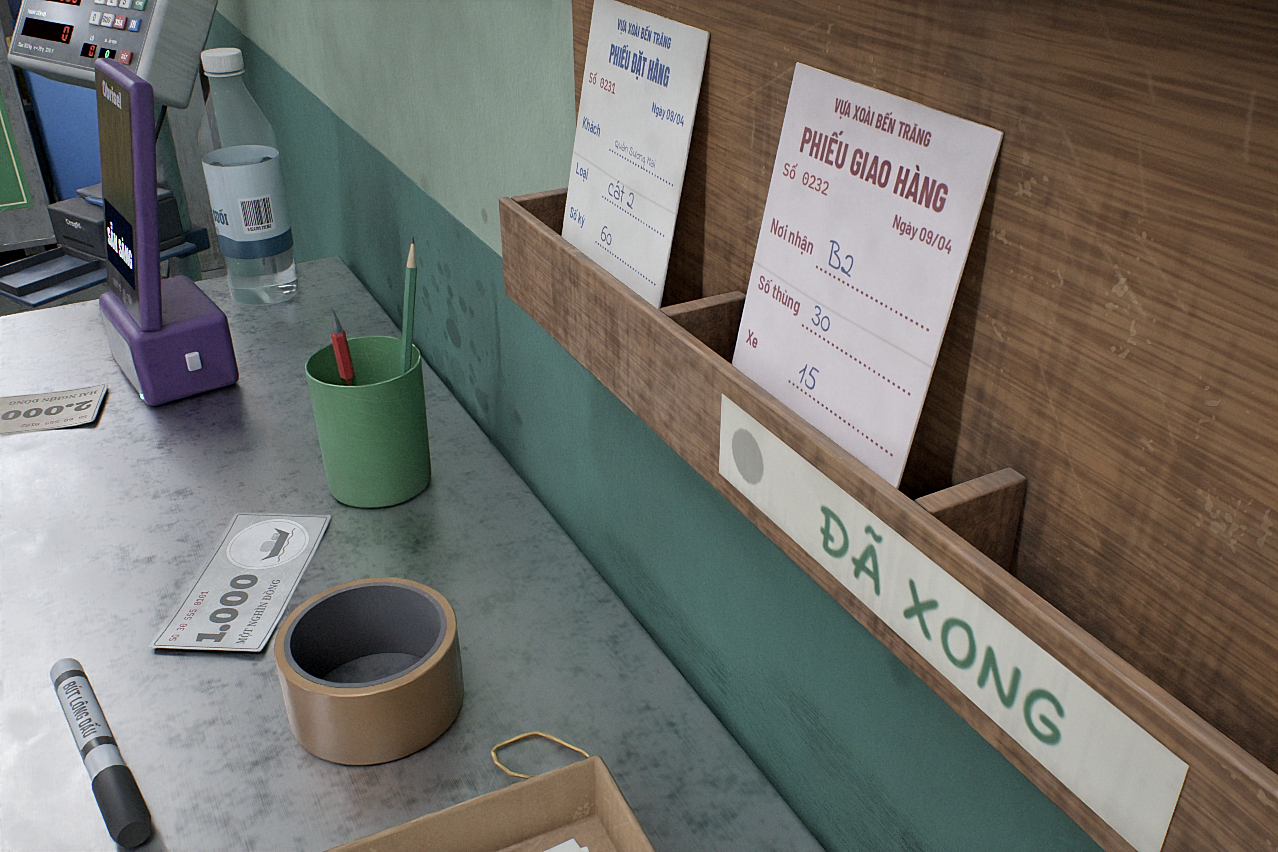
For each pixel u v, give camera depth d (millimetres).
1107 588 322
